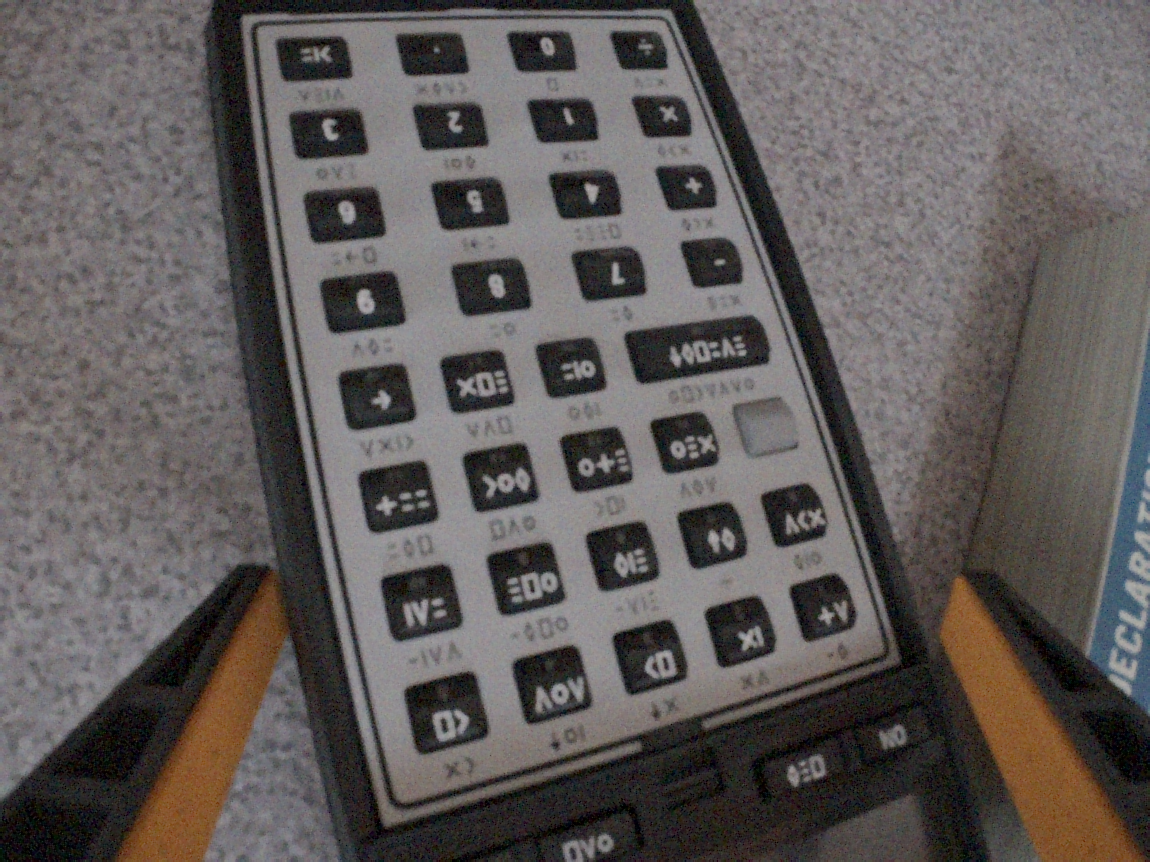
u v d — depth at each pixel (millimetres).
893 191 162
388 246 109
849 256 155
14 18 118
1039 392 154
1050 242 169
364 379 101
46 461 109
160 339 117
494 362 106
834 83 162
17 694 103
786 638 107
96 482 111
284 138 109
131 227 118
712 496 111
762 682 105
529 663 97
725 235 124
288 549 92
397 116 115
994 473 154
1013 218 171
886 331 155
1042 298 164
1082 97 186
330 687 89
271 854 109
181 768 76
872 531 114
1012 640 91
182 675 91
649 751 98
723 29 157
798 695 106
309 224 107
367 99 114
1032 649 89
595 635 101
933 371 156
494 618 98
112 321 115
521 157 118
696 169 124
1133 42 197
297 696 113
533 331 111
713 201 124
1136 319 143
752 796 97
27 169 115
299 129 108
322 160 110
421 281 108
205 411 117
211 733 83
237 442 117
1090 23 193
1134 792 71
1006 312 165
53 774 73
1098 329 149
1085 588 129
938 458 153
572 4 128
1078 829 74
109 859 65
